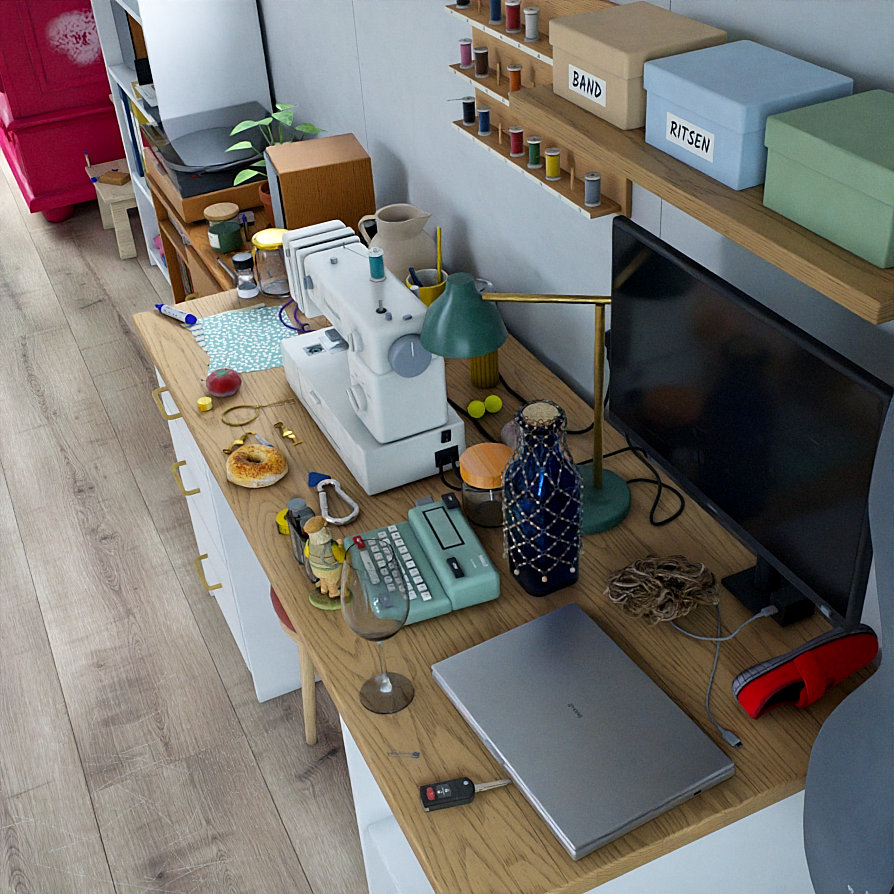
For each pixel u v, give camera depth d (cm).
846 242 106.1
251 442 195.7
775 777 132.6
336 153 252.9
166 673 258.1
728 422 137.7
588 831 125.4
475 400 196.3
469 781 133.6
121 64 389.7
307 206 251.6
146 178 324.3
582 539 157.8
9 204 489.4
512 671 145.4
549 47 174.1
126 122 397.9
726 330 132.5
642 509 174.0
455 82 218.6
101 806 229.4
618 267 150.7
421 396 174.6
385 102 255.1
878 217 101.5
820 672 137.6
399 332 167.2
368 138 272.0
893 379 133.2
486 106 200.9
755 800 130.8
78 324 396.7
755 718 138.0
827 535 126.4
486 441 191.3
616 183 173.8
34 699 254.4
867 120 108.0
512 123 199.3
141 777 234.7
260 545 173.2
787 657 139.2
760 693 137.2
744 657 148.1
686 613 151.0
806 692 137.9
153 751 240.0
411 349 166.6
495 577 156.9
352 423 182.3
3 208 486.3
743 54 126.4
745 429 134.9
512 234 215.3
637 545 167.3
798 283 143.7
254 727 243.5
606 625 154.5
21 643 269.2
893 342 131.4
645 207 170.7
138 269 429.0
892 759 95.7
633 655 149.7
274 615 238.2
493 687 143.4
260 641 240.2
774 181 112.9
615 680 143.0
